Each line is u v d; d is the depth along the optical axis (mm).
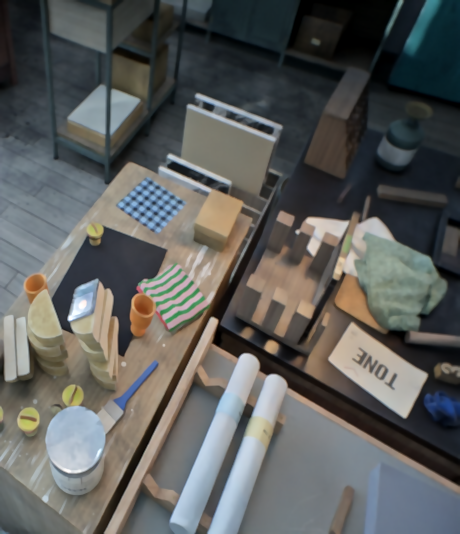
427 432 917
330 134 1300
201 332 1261
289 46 3603
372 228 1226
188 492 774
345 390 968
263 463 880
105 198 1297
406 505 799
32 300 1011
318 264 1113
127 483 1053
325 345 1030
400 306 1039
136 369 992
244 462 800
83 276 1131
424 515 790
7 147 3046
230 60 3709
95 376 956
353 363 1004
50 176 2880
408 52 3213
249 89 3469
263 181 1747
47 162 2959
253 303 1012
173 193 1312
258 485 857
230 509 754
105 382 942
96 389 965
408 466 879
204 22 3829
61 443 786
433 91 3264
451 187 1331
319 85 3502
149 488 823
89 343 840
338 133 1285
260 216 1644
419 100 3373
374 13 3532
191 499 763
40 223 2645
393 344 1033
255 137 1566
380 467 835
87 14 2234
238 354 1115
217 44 3856
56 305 1081
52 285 1119
